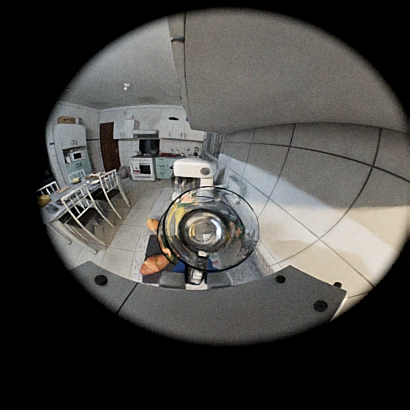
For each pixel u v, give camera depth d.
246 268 0.230
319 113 0.090
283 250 0.181
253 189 0.360
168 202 0.555
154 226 0.302
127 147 1.771
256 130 0.339
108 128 1.147
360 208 0.053
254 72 0.056
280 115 0.164
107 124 1.064
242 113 0.211
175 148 2.458
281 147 0.234
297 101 0.089
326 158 0.121
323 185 0.128
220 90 0.110
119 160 1.771
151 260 0.153
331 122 0.094
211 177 0.642
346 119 0.057
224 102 0.158
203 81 0.083
